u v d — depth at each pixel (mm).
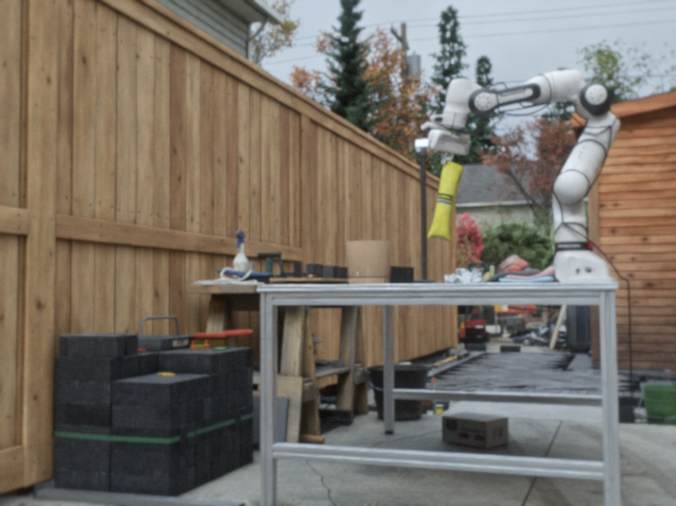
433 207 9022
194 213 3945
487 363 7995
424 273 2439
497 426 3646
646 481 2968
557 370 7261
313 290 2518
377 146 6918
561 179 2776
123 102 3401
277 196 4906
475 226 20444
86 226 3119
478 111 2838
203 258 4021
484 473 3112
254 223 4589
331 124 5818
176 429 2775
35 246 2845
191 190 3922
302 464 3287
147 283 3540
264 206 4723
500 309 12959
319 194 5599
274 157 4878
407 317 7812
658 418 4449
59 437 2880
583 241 2819
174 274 3754
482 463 2344
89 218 3165
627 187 7349
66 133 3048
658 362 7189
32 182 2839
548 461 2278
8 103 2762
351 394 4363
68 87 3066
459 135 2986
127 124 3425
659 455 3448
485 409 4810
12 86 2782
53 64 2961
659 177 7262
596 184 7423
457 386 6023
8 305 2738
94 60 3221
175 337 3261
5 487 2685
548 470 2279
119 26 3389
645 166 7307
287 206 5054
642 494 2777
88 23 3191
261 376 2571
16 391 2767
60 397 2888
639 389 6438
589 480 2985
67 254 3035
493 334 12459
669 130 7253
